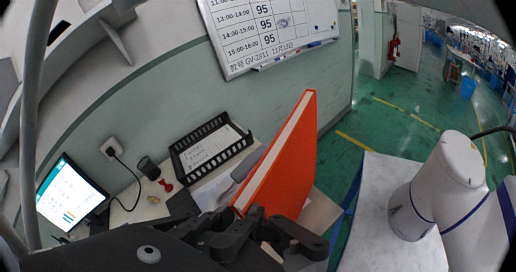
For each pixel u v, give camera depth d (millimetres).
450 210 114
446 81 1545
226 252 57
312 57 1004
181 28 521
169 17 468
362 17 1656
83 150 465
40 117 252
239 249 66
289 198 263
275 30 740
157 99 612
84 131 444
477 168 79
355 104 1806
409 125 1283
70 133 396
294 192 283
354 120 1611
